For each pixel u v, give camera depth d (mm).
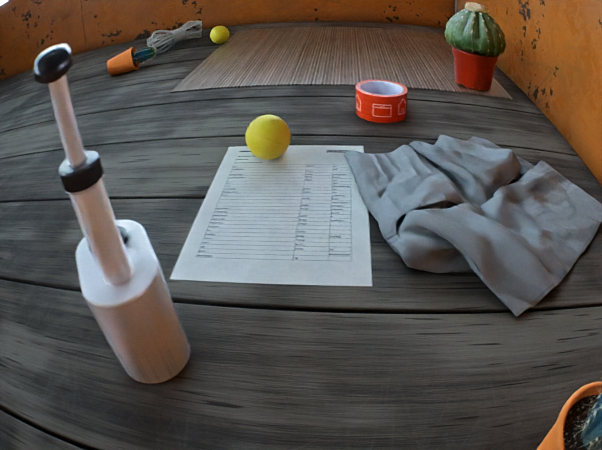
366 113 722
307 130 705
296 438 299
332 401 324
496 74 987
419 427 296
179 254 475
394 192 519
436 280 421
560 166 597
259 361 359
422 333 371
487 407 300
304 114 760
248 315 401
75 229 527
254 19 1567
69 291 433
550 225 472
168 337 325
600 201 515
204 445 294
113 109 892
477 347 351
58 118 216
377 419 307
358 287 422
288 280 435
